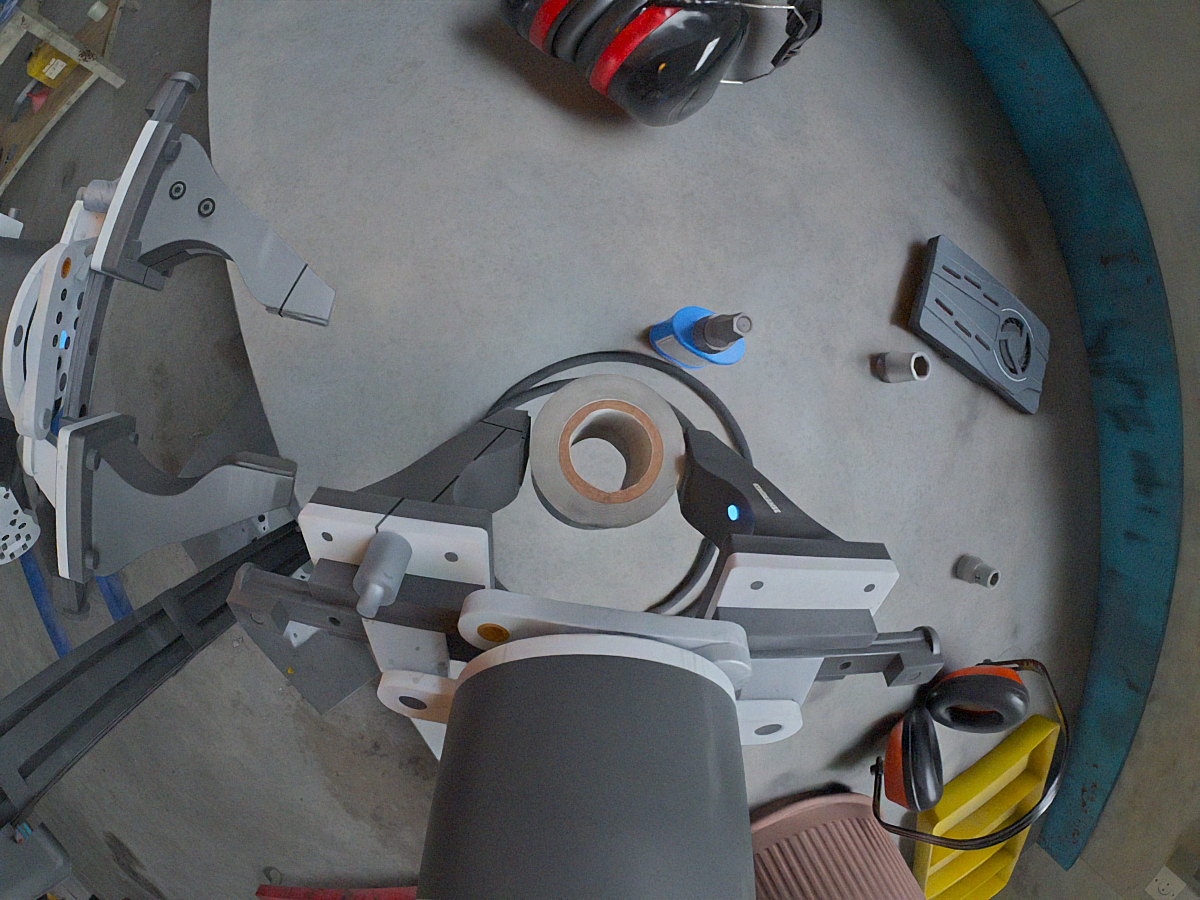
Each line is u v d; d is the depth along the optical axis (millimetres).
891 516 339
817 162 306
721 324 215
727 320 208
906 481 337
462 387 303
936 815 354
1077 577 377
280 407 293
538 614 89
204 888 1237
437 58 275
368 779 1219
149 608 320
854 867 259
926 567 348
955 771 388
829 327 319
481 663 85
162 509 107
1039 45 216
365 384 297
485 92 282
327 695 700
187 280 1024
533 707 72
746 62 293
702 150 299
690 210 303
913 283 322
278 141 270
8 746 94
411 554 104
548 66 283
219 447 644
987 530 352
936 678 364
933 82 305
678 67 215
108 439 102
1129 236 237
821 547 111
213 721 1158
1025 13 203
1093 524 372
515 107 285
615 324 307
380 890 1138
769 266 311
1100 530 375
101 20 612
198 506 114
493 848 54
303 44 260
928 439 336
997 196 322
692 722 73
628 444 194
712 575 119
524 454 164
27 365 73
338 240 285
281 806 1209
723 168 302
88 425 94
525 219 295
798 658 108
